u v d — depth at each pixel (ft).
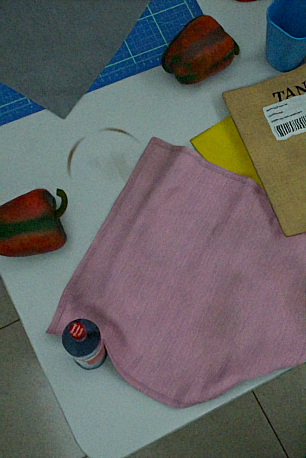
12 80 3.128
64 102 3.096
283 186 2.949
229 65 3.165
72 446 4.988
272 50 3.026
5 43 3.186
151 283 2.853
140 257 2.885
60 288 2.851
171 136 3.058
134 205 2.950
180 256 2.888
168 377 2.738
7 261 2.885
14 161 3.021
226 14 3.246
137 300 2.832
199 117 3.086
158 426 2.687
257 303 2.828
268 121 3.060
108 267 2.856
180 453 4.974
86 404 2.711
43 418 5.046
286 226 2.876
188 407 2.708
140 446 2.665
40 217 2.702
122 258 2.846
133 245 2.865
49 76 3.134
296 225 2.891
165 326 2.800
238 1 3.268
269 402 5.082
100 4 3.249
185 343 2.779
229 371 2.697
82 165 3.015
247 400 5.086
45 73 3.139
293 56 2.988
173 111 3.094
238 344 2.775
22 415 5.052
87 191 2.979
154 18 3.231
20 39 3.192
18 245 2.711
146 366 2.751
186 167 2.964
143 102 3.108
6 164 3.016
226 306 2.825
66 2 3.252
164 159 3.015
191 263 2.879
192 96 3.117
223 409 5.066
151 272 2.867
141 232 2.883
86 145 3.044
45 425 5.031
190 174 2.982
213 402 2.714
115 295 2.815
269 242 2.898
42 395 5.095
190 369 2.745
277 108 3.077
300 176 2.983
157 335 2.789
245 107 3.059
